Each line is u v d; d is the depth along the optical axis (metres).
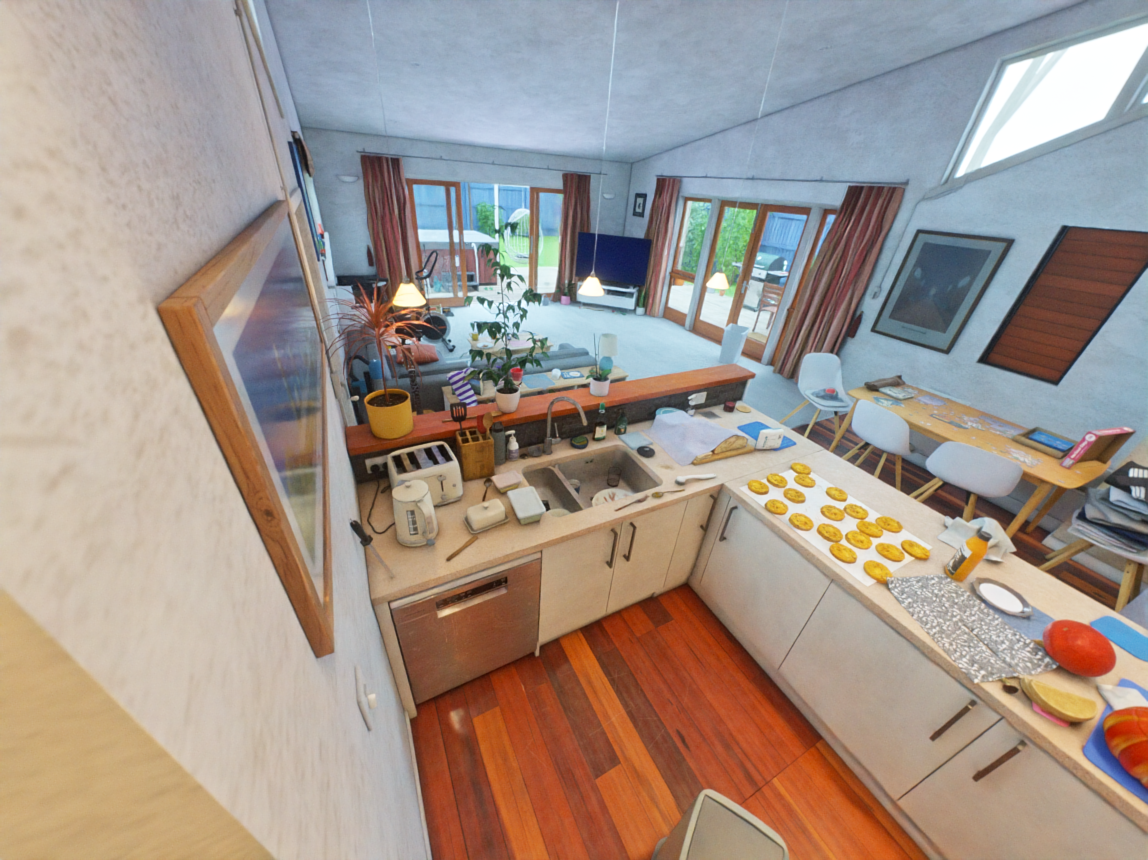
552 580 1.858
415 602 1.518
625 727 1.909
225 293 0.395
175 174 0.401
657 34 3.466
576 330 7.045
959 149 3.919
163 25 0.466
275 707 0.221
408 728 1.773
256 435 0.426
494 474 2.009
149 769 0.128
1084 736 1.172
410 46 3.598
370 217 6.364
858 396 3.538
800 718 1.993
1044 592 1.614
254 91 1.197
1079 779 1.135
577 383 3.566
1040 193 3.490
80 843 0.130
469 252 8.938
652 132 6.088
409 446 1.914
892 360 4.688
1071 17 3.190
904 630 1.448
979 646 1.387
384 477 1.934
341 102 4.805
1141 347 3.189
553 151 7.039
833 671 1.754
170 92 0.439
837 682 1.747
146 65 0.386
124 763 0.123
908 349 4.532
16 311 0.106
